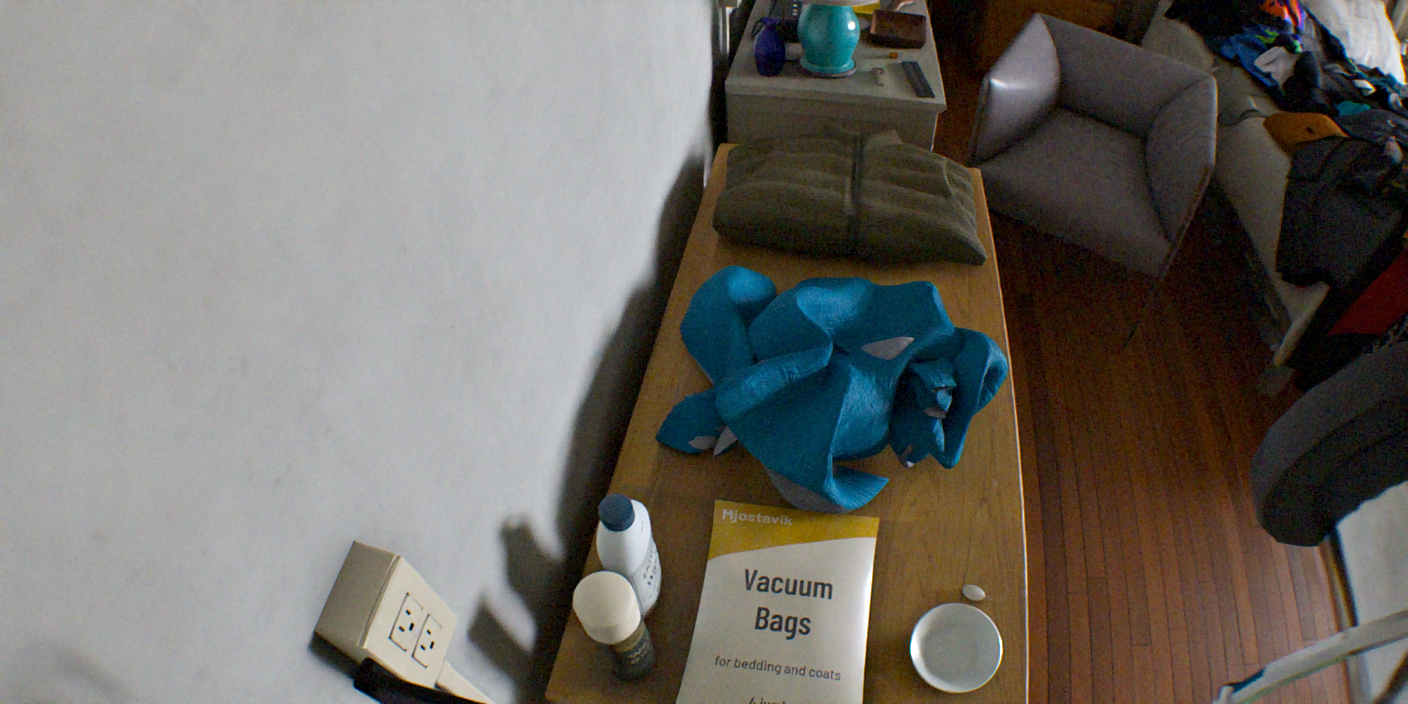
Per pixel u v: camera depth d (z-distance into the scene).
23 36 0.164
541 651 0.810
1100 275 2.238
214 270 0.292
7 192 0.172
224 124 0.283
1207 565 1.475
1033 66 1.904
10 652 0.169
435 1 0.446
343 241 0.394
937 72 1.492
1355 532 0.057
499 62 0.558
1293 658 0.053
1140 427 1.797
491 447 0.636
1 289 0.175
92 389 0.223
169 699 0.256
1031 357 2.007
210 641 0.290
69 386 0.211
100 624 0.220
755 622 0.753
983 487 0.890
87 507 0.219
